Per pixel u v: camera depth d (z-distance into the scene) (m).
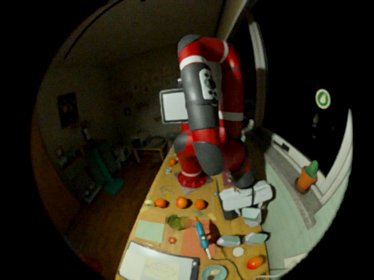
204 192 0.553
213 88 0.208
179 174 0.681
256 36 0.289
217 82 1.540
